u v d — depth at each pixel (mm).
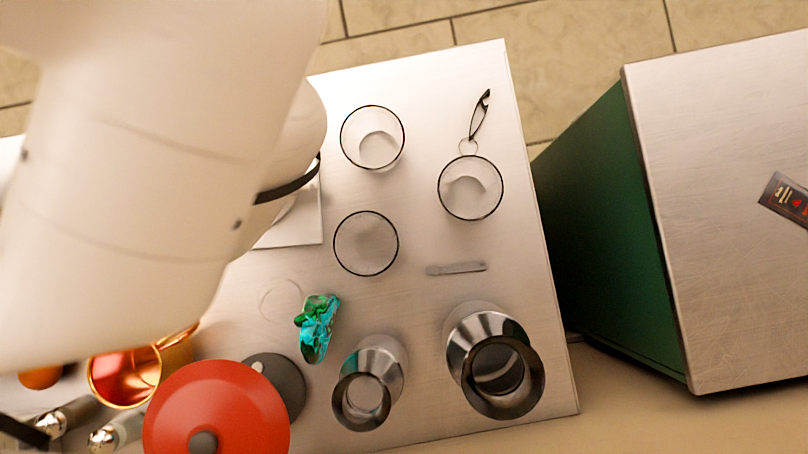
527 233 760
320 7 210
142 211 197
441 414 752
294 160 404
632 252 796
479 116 771
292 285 768
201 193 204
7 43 189
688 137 678
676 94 681
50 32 179
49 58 189
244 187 220
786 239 668
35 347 202
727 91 679
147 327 216
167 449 555
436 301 760
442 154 770
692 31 1670
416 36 1698
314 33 213
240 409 556
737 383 661
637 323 832
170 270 211
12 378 775
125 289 205
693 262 670
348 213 770
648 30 1674
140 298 209
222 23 184
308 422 757
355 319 762
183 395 560
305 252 769
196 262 218
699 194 674
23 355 202
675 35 1671
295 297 767
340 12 1713
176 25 179
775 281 665
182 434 551
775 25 1662
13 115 1730
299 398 746
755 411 641
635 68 685
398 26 1704
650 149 679
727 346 664
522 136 767
